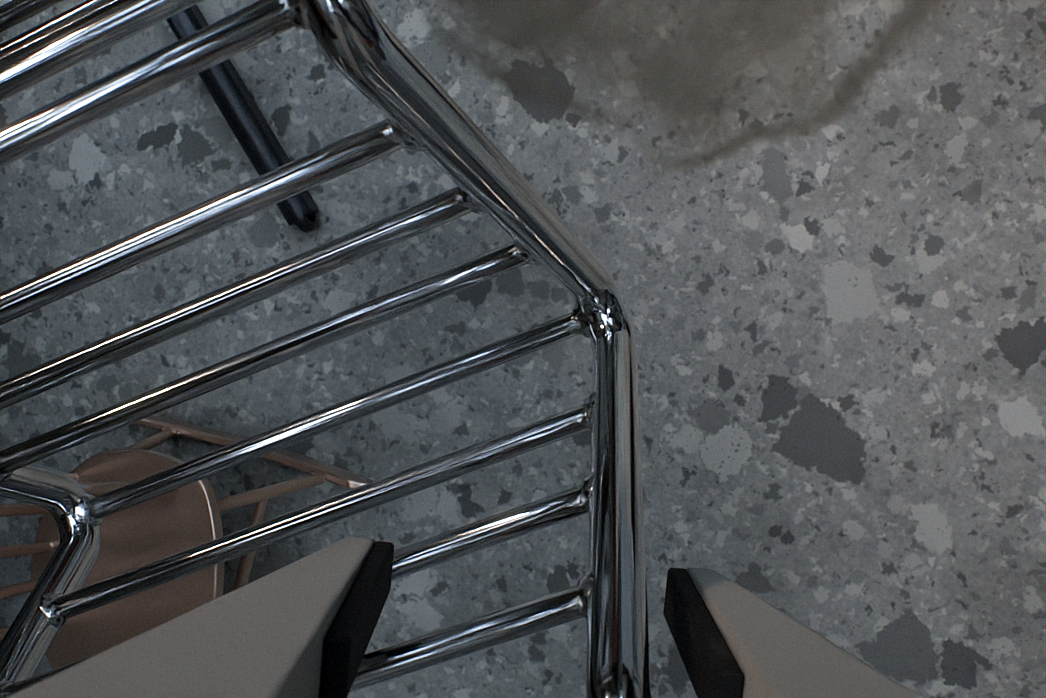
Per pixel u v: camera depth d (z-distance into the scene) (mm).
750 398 316
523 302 330
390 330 340
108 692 70
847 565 313
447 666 342
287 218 336
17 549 310
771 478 316
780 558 317
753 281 314
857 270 308
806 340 312
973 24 297
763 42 309
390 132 105
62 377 131
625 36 318
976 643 306
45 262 365
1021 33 295
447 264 334
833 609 314
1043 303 297
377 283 340
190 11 340
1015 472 301
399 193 336
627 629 99
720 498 320
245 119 337
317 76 340
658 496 324
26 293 115
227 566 357
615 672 95
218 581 297
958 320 302
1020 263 298
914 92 302
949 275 302
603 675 95
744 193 313
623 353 137
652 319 321
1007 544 303
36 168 364
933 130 301
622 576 105
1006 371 300
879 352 308
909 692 85
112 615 310
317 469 333
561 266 132
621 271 322
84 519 162
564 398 329
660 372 322
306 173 108
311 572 105
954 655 308
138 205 356
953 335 303
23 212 366
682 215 318
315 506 140
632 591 103
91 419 145
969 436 304
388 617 345
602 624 100
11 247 368
